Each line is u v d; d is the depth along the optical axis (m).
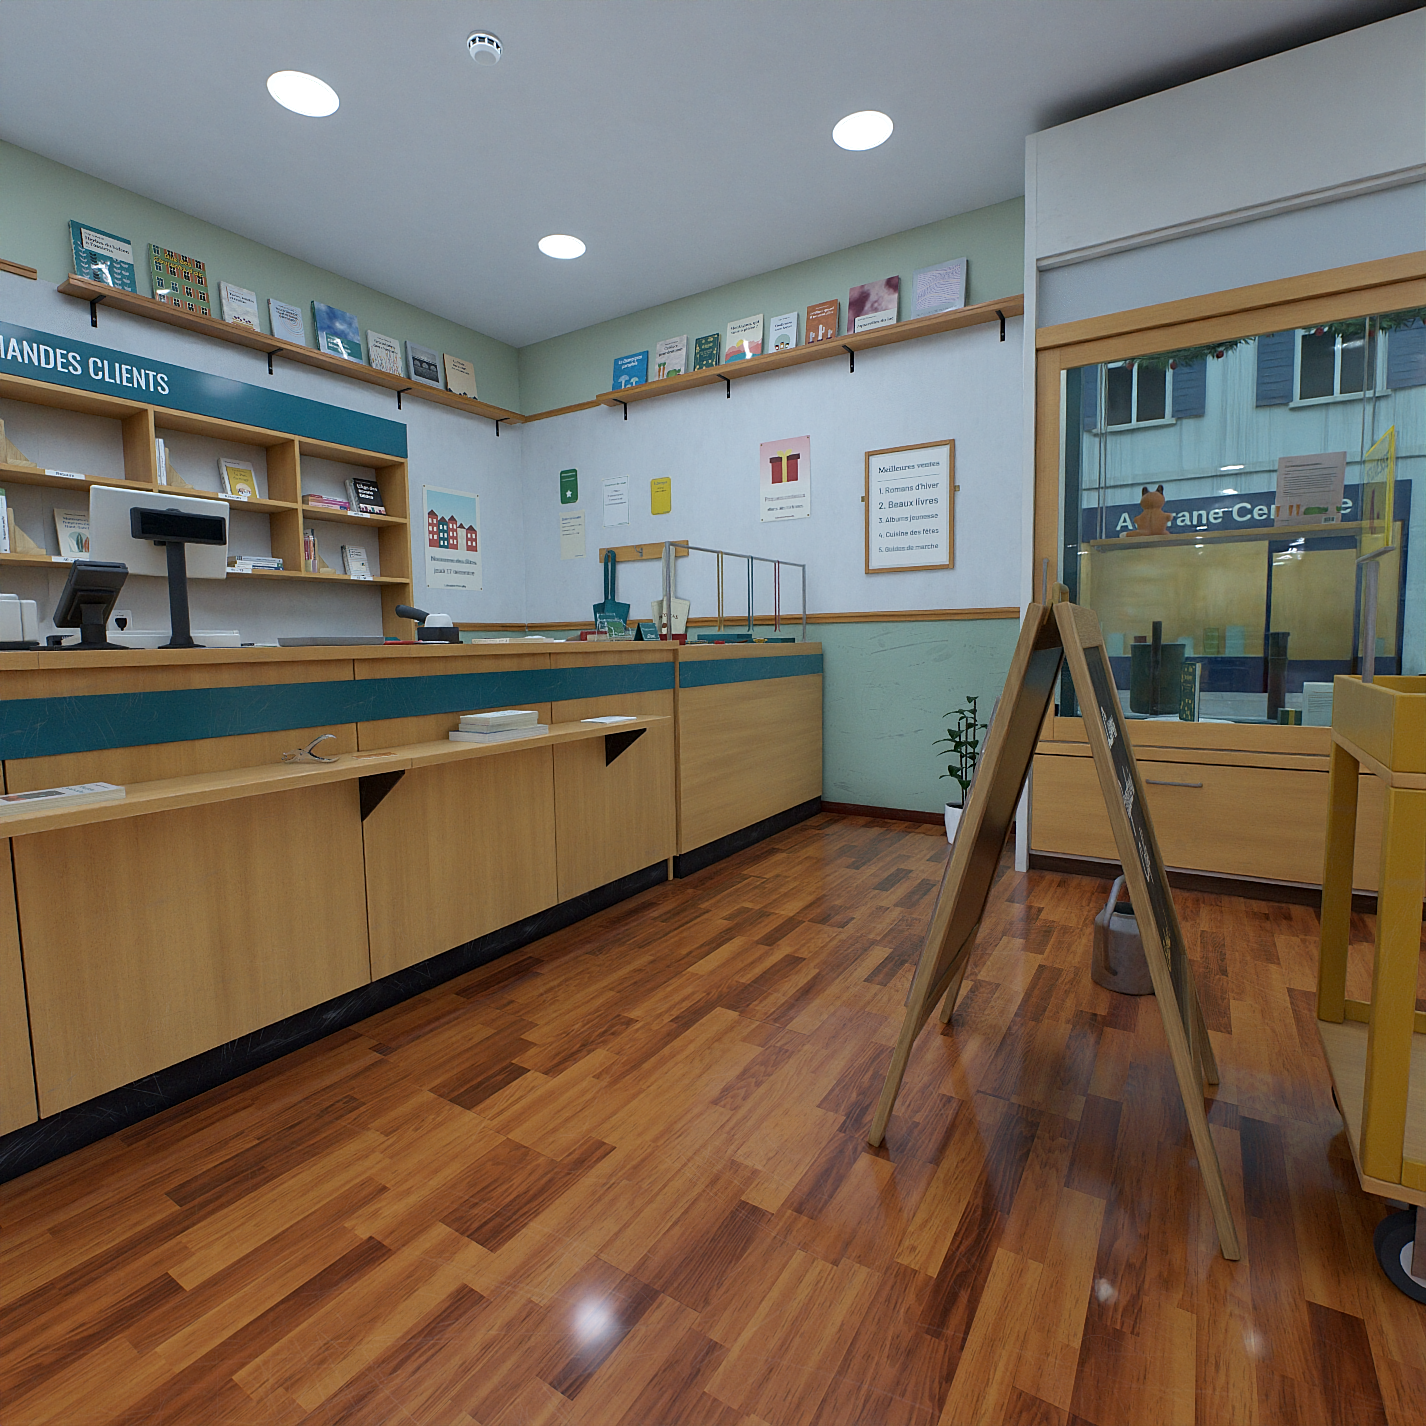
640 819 2.756
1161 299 3.099
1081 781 2.861
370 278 4.017
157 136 2.840
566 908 2.488
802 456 3.997
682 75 2.598
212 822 1.550
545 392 4.924
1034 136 2.765
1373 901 2.461
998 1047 1.715
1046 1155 1.352
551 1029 1.828
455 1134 1.437
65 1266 1.126
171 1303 1.062
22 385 2.724
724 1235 1.183
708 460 4.310
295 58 2.478
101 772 1.387
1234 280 2.931
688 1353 0.983
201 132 2.827
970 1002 1.930
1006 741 1.286
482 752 1.882
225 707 1.559
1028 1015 1.858
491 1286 1.092
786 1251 1.149
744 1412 0.905
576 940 2.375
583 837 2.502
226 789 1.384
